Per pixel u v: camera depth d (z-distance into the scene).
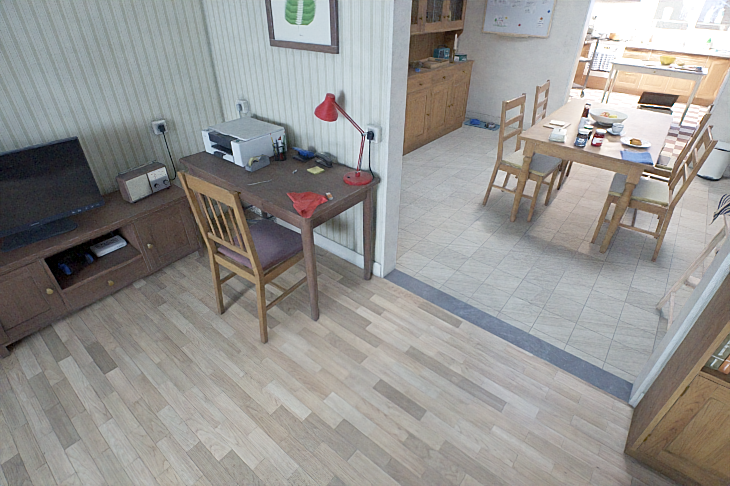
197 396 1.841
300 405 1.809
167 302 2.393
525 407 1.802
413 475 1.546
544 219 3.286
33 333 2.159
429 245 2.944
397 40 1.817
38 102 2.081
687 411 1.326
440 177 3.996
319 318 2.289
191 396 1.841
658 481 1.513
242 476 1.536
